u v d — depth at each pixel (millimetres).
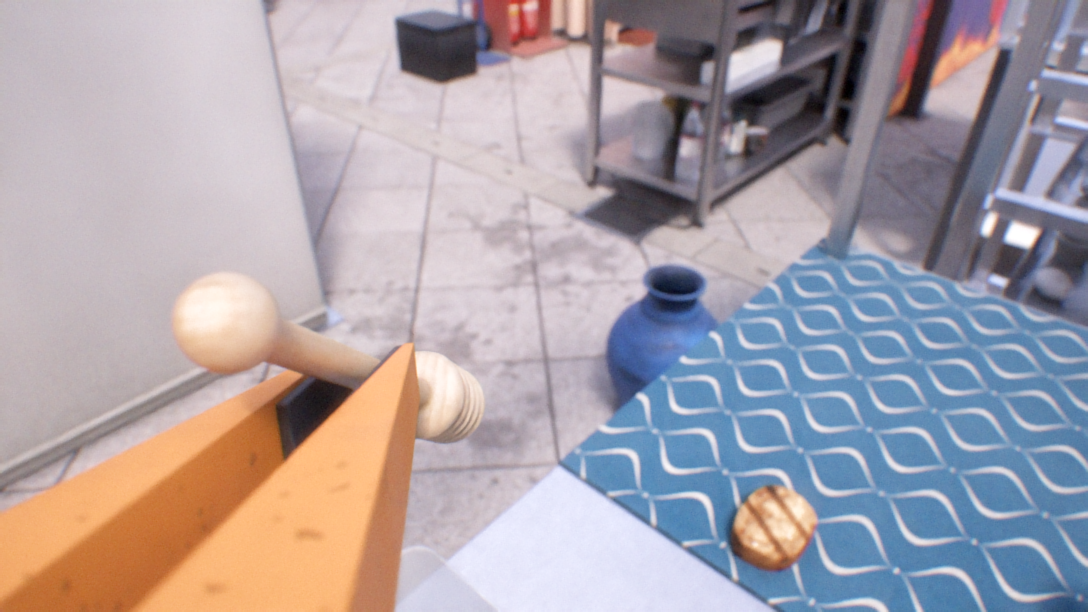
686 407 614
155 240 1675
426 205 2864
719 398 624
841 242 811
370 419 93
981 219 1055
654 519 515
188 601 53
